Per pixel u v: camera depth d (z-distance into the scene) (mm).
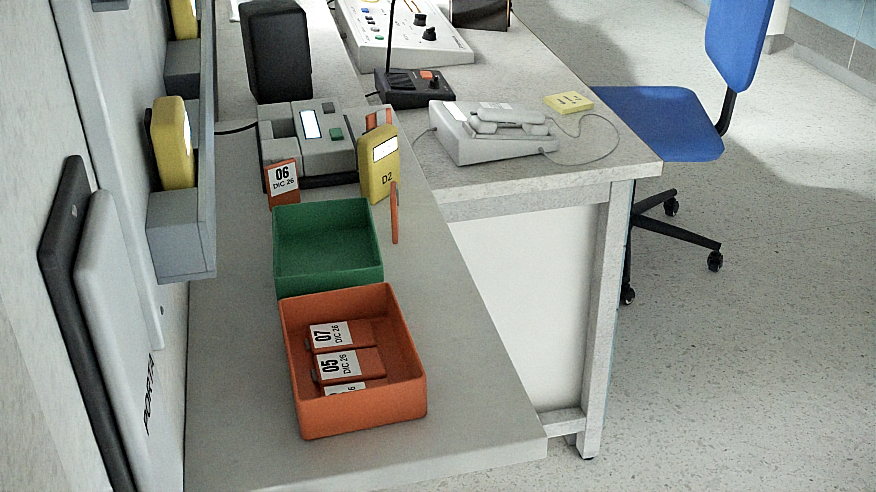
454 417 734
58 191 408
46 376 354
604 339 1759
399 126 1247
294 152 1077
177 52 855
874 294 2474
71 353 390
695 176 3112
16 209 344
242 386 773
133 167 553
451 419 732
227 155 1177
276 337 833
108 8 485
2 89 348
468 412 738
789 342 2298
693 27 4535
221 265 943
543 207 1554
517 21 2257
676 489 1877
